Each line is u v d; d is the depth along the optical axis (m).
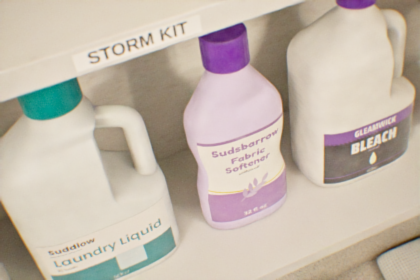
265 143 0.616
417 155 0.746
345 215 0.685
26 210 0.536
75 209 0.553
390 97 0.647
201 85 0.576
